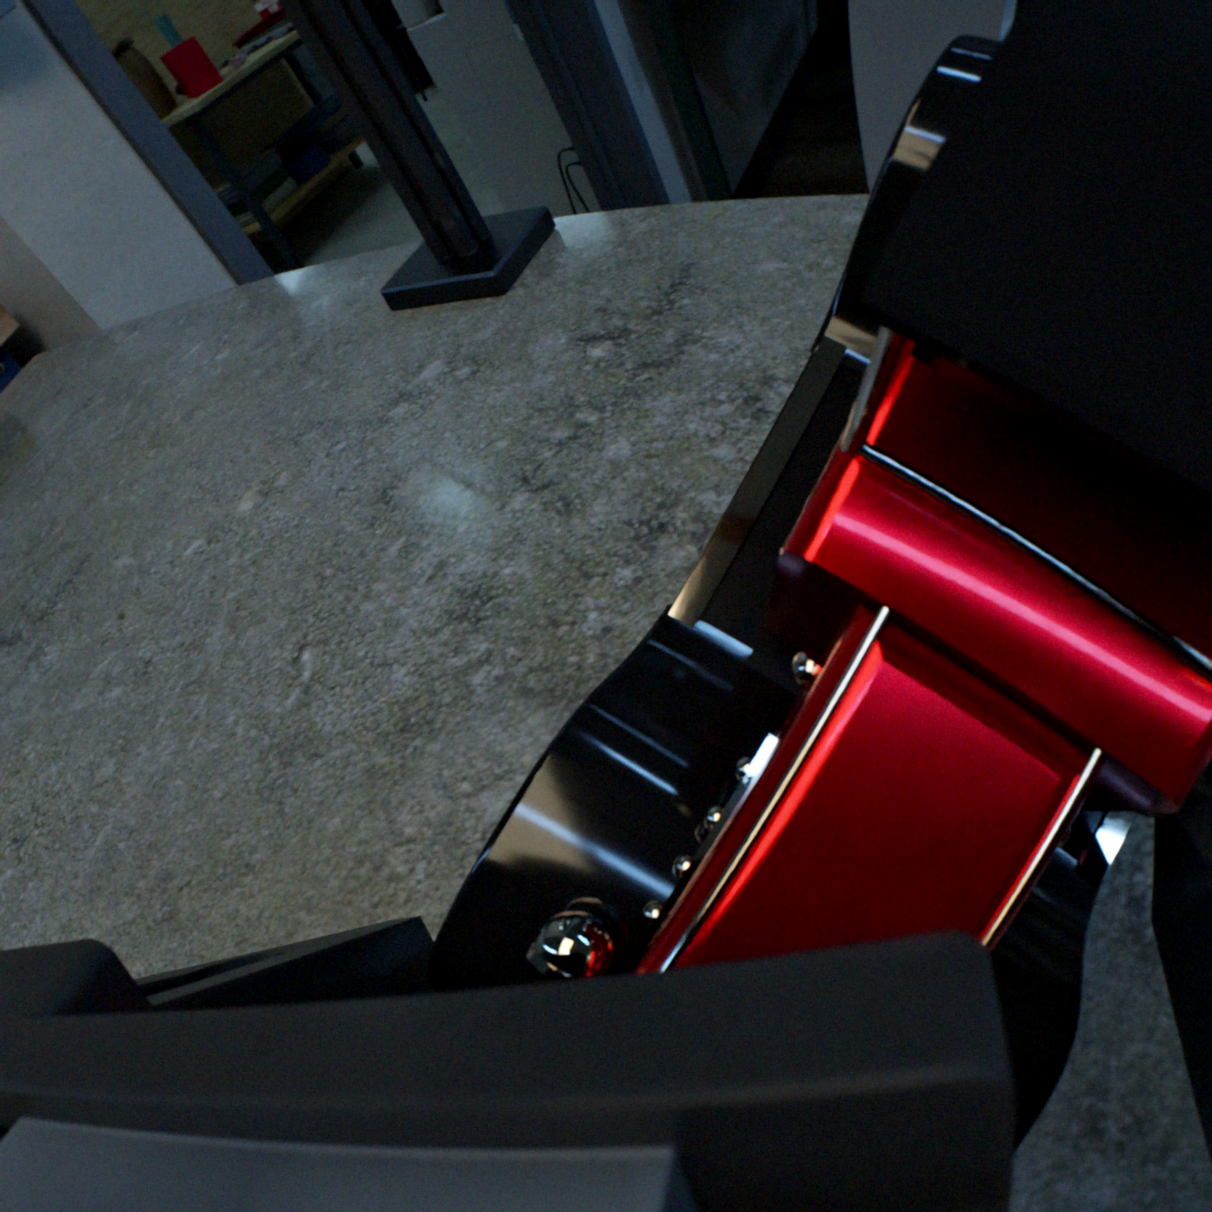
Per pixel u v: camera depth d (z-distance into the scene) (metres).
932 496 0.052
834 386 0.084
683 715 0.082
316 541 0.276
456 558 0.240
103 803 0.262
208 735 0.253
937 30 1.060
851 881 0.058
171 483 0.350
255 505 0.306
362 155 3.474
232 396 0.368
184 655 0.279
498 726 0.204
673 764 0.078
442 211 0.298
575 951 0.070
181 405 0.391
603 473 0.230
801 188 1.782
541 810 0.079
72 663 0.314
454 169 0.292
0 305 0.662
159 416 0.398
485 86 1.496
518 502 0.240
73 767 0.279
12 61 0.525
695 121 1.347
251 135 2.936
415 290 0.322
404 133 0.267
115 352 0.498
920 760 0.055
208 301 0.465
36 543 0.392
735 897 0.061
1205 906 0.052
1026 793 0.052
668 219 0.287
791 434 0.086
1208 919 0.051
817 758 0.058
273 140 3.026
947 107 0.062
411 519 0.258
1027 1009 0.065
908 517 0.054
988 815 0.053
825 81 2.052
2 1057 0.052
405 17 1.390
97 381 0.482
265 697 0.249
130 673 0.290
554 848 0.078
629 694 0.083
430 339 0.312
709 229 0.272
